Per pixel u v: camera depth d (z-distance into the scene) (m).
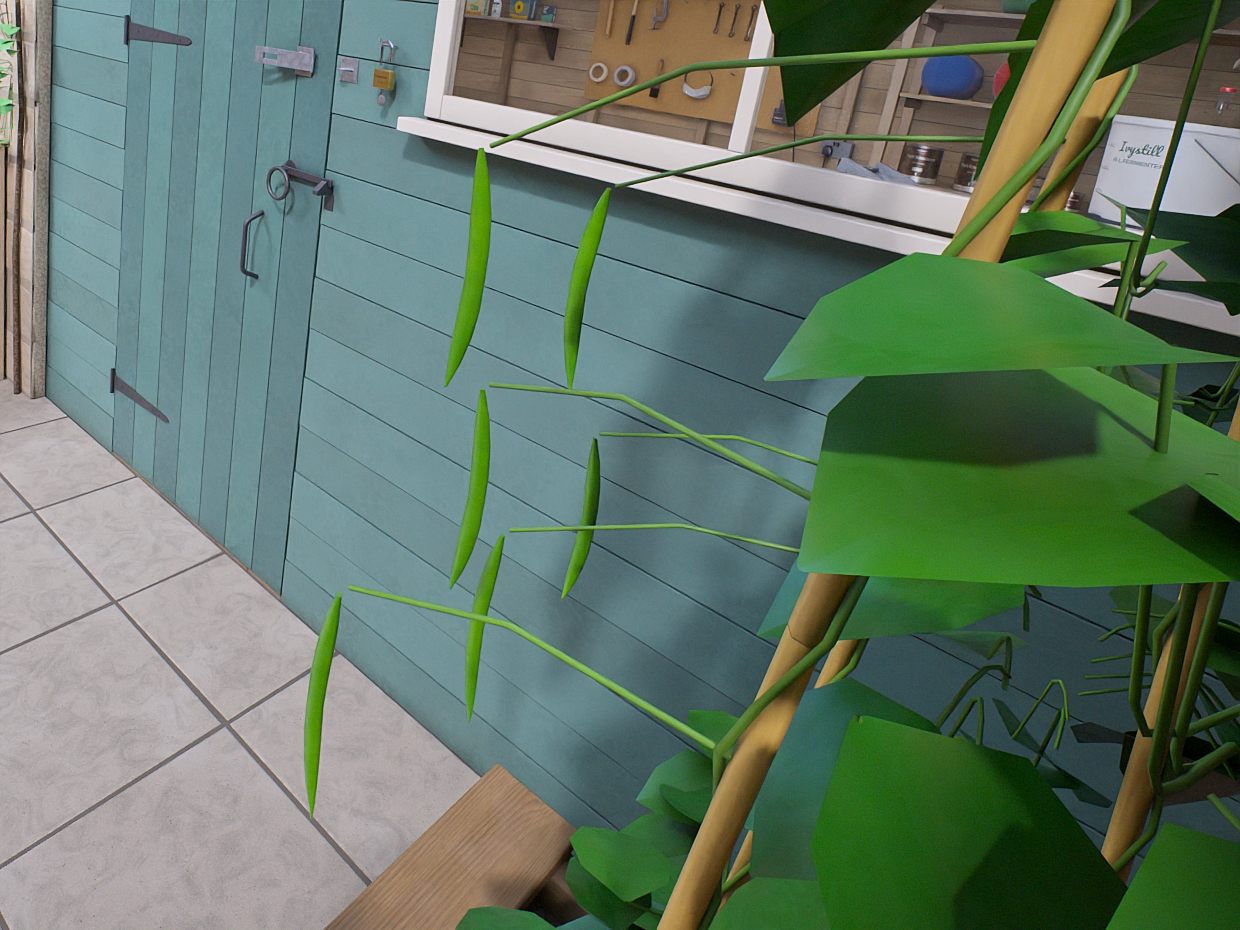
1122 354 0.135
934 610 0.318
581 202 1.306
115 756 1.515
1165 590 0.870
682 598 1.252
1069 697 0.934
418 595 1.648
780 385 1.120
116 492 2.317
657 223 1.221
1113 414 0.180
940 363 0.146
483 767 1.572
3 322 2.820
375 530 1.717
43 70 2.508
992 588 0.321
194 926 1.253
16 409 2.692
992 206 0.243
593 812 1.406
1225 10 0.361
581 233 1.312
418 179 1.539
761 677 1.179
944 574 0.142
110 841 1.360
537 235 1.373
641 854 0.658
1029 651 0.956
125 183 2.289
